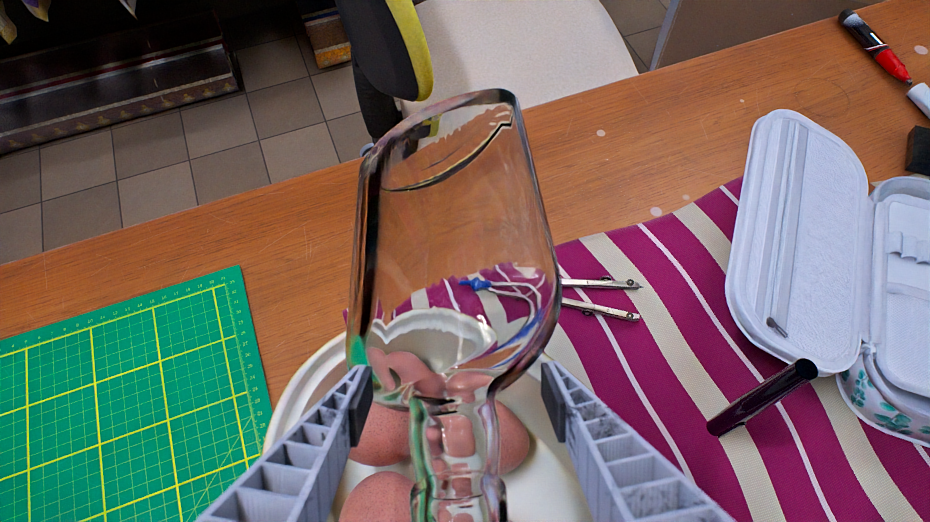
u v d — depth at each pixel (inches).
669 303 19.61
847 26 25.77
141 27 70.23
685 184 22.03
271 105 70.54
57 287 20.04
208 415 17.76
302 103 70.68
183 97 68.54
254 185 64.74
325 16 74.34
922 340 16.97
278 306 19.65
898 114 23.67
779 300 16.36
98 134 68.45
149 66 66.98
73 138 68.17
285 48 75.35
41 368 18.51
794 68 24.97
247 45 75.65
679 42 58.28
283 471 4.79
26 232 61.90
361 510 14.32
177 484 16.80
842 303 17.11
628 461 4.82
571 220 21.27
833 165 19.26
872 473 16.95
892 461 17.10
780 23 53.26
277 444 5.21
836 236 18.08
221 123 69.18
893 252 18.59
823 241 17.82
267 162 66.31
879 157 22.61
